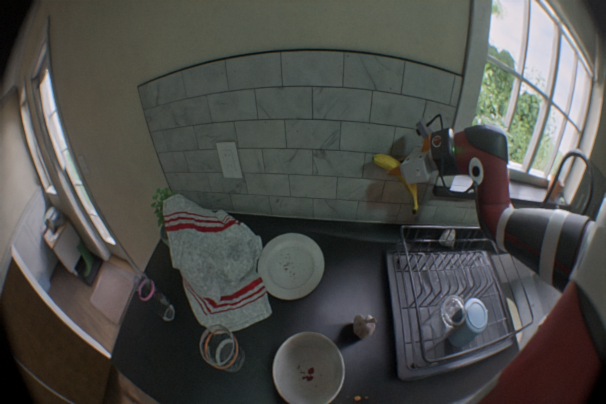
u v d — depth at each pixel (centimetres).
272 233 68.3
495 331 37.6
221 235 60.1
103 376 65.5
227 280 51.2
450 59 37.7
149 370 33.8
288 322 48.3
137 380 30.5
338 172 60.9
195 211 54.7
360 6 35.1
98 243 140.4
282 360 38.8
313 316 49.4
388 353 41.4
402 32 36.9
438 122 47.5
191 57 43.6
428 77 41.3
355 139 54.2
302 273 57.4
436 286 51.8
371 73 43.5
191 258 41.2
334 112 50.5
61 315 47.4
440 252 56.4
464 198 57.9
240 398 34.5
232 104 51.1
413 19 34.5
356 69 43.5
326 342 40.4
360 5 35.0
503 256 60.0
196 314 46.9
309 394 35.2
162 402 29.0
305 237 64.6
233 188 68.4
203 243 56.4
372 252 62.3
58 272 118.1
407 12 33.8
